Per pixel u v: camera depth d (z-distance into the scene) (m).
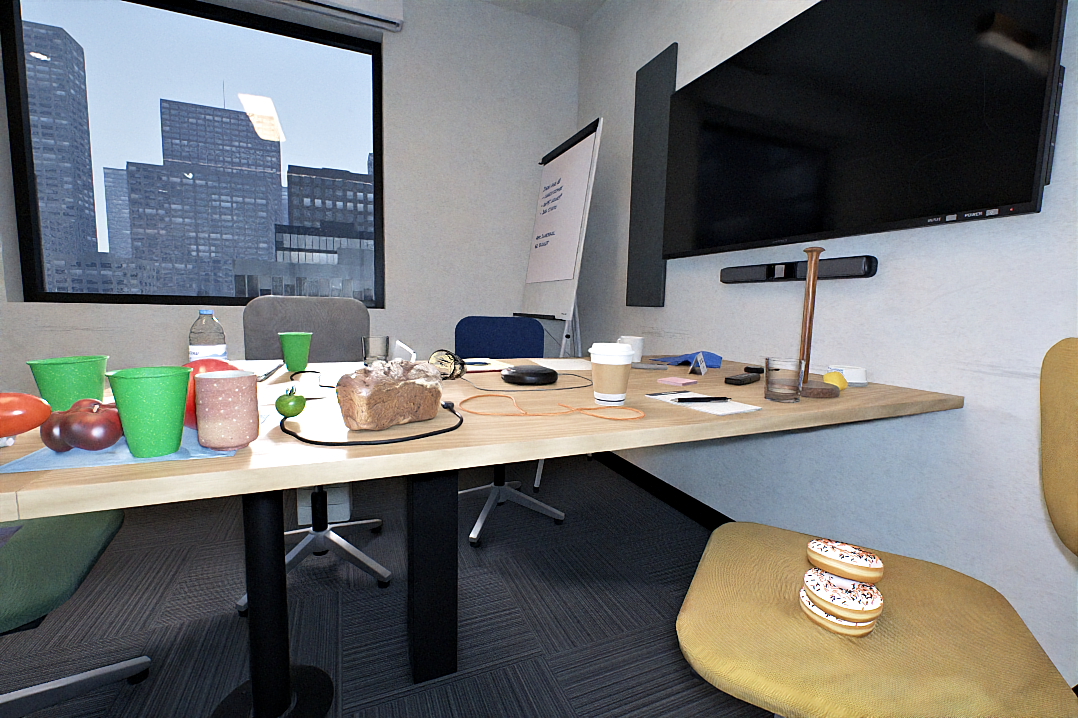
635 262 2.374
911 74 1.153
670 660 1.224
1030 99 0.954
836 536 1.451
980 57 1.027
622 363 0.913
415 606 1.102
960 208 1.068
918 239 1.227
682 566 1.677
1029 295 1.029
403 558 1.684
